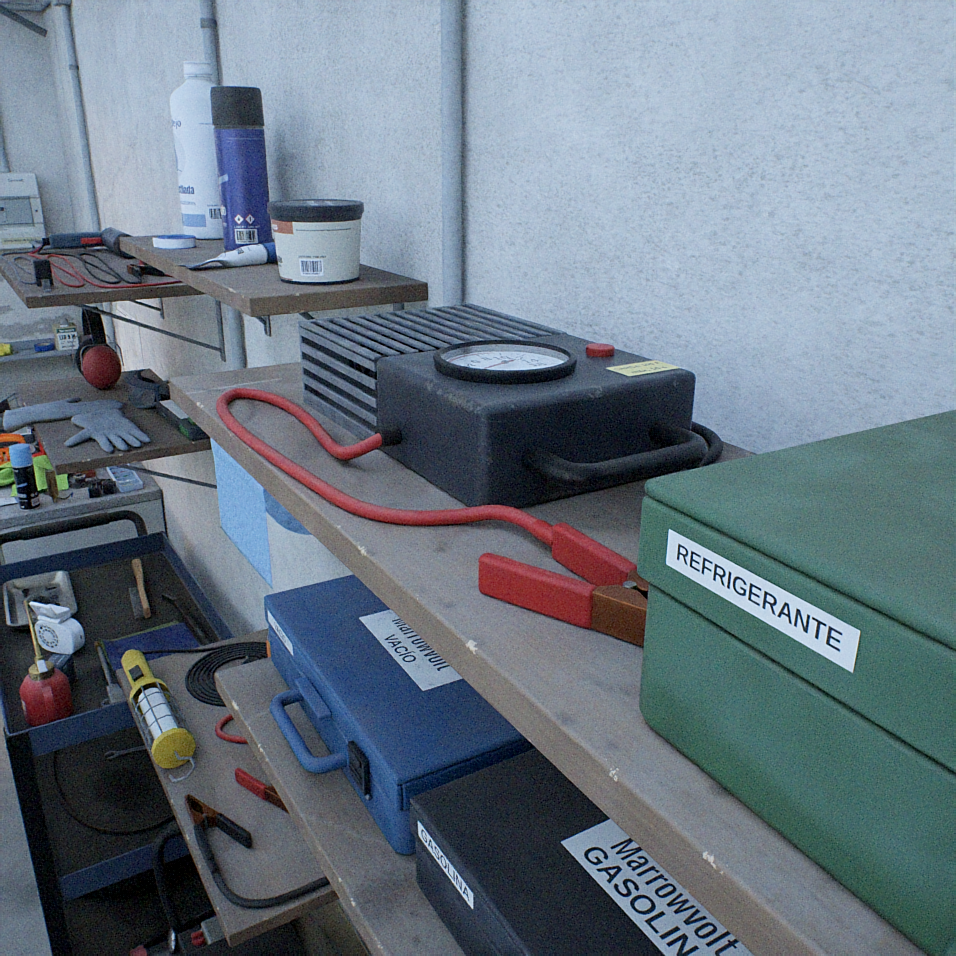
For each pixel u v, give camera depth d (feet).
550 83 2.423
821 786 0.793
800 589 0.774
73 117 8.628
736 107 1.910
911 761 0.706
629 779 0.937
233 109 3.674
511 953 1.631
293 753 2.441
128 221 7.350
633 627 1.172
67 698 5.409
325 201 3.233
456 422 1.579
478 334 2.042
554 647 1.177
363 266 3.569
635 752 0.978
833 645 0.752
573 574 1.372
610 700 1.067
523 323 2.183
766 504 0.870
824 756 0.784
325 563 4.713
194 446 5.488
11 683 5.774
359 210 3.112
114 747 6.866
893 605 0.696
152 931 6.568
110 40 6.729
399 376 1.742
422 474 1.737
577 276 2.475
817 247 1.802
